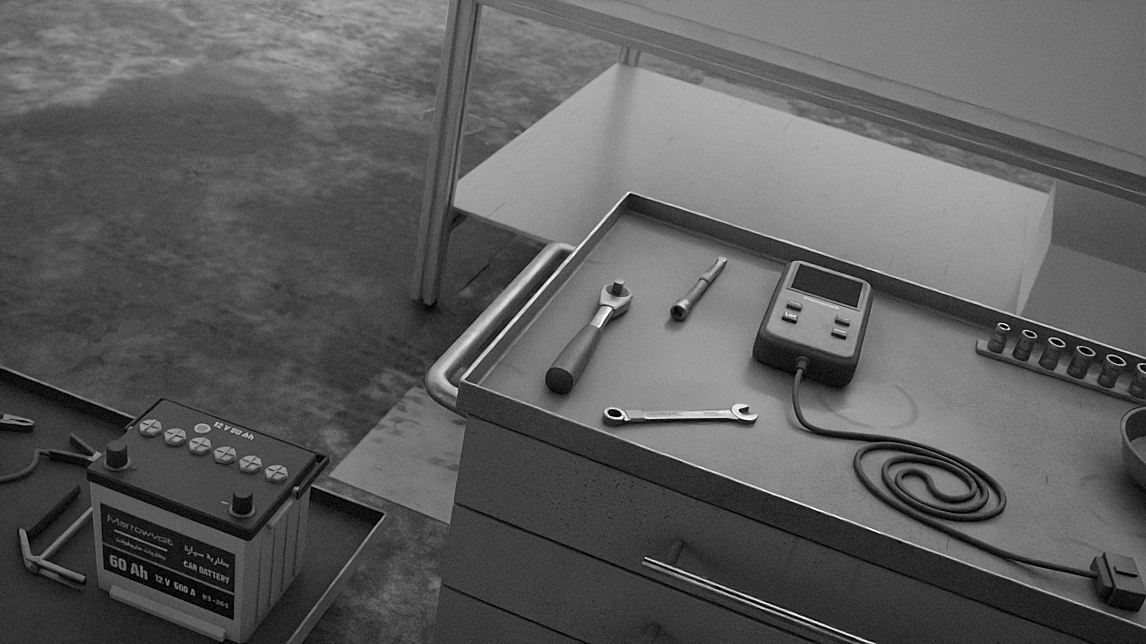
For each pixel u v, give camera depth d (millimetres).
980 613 968
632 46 2252
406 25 4262
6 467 1778
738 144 3198
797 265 1320
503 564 1117
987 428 1173
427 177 2529
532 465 1057
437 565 2008
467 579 1140
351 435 2259
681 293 1294
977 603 965
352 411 2321
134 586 1591
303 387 2357
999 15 1987
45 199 2790
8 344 2301
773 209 2882
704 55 2222
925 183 3205
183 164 3062
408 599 1929
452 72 2420
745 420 1103
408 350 2527
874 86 2114
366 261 2812
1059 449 1164
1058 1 1945
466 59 2393
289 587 1682
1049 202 2760
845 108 2159
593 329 1158
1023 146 2075
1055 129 2035
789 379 1185
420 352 2530
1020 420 1197
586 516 1061
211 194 2954
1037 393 1249
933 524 1021
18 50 3490
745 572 1029
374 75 3806
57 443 1844
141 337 2398
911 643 1002
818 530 981
